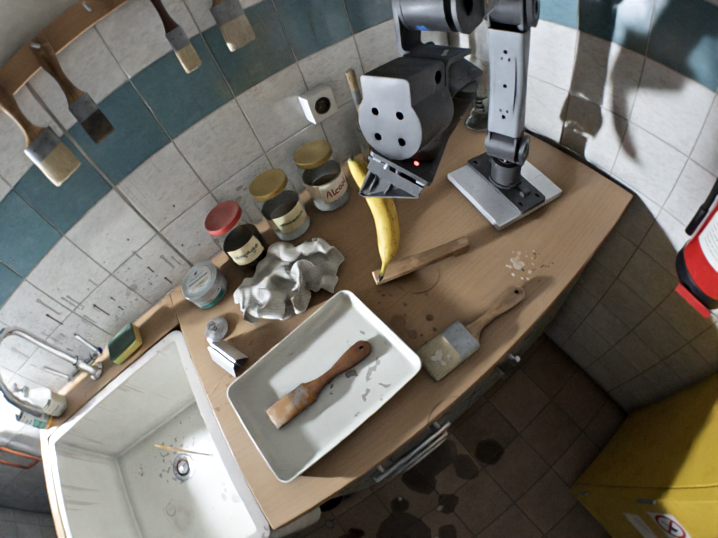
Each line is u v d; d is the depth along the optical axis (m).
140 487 0.735
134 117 0.483
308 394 0.520
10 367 0.554
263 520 0.432
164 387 0.758
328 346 0.572
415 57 0.241
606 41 0.403
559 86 0.574
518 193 0.609
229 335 0.645
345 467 0.453
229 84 0.552
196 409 0.841
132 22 0.376
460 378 0.482
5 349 0.525
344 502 1.141
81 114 0.380
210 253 0.773
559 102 0.604
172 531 0.645
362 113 0.248
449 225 0.645
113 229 0.582
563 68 0.533
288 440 0.496
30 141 0.345
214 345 0.604
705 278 0.351
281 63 0.581
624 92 0.442
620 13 0.337
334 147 0.793
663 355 0.681
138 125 0.497
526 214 0.601
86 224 0.537
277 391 0.550
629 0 0.304
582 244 0.535
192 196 0.655
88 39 0.348
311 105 0.643
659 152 0.445
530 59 0.589
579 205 0.580
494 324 0.512
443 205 0.677
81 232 0.538
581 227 0.554
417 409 0.475
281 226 0.693
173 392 0.790
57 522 0.469
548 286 0.516
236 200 0.728
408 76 0.204
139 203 0.589
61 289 0.568
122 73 0.422
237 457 0.500
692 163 0.384
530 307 0.507
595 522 0.792
